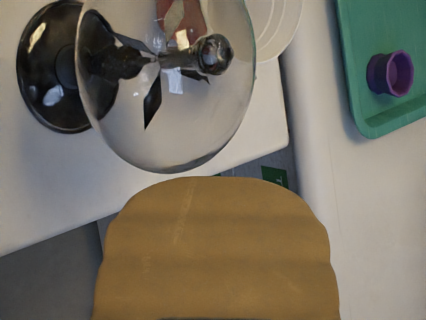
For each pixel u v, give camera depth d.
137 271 0.254
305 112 0.611
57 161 0.502
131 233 0.270
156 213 0.282
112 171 0.523
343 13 0.592
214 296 0.245
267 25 0.484
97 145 0.515
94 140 0.514
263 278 0.252
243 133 0.577
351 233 0.640
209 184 0.296
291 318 0.238
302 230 0.273
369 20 0.630
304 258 0.262
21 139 0.488
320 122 0.615
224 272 0.254
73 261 1.429
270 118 0.589
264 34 0.482
